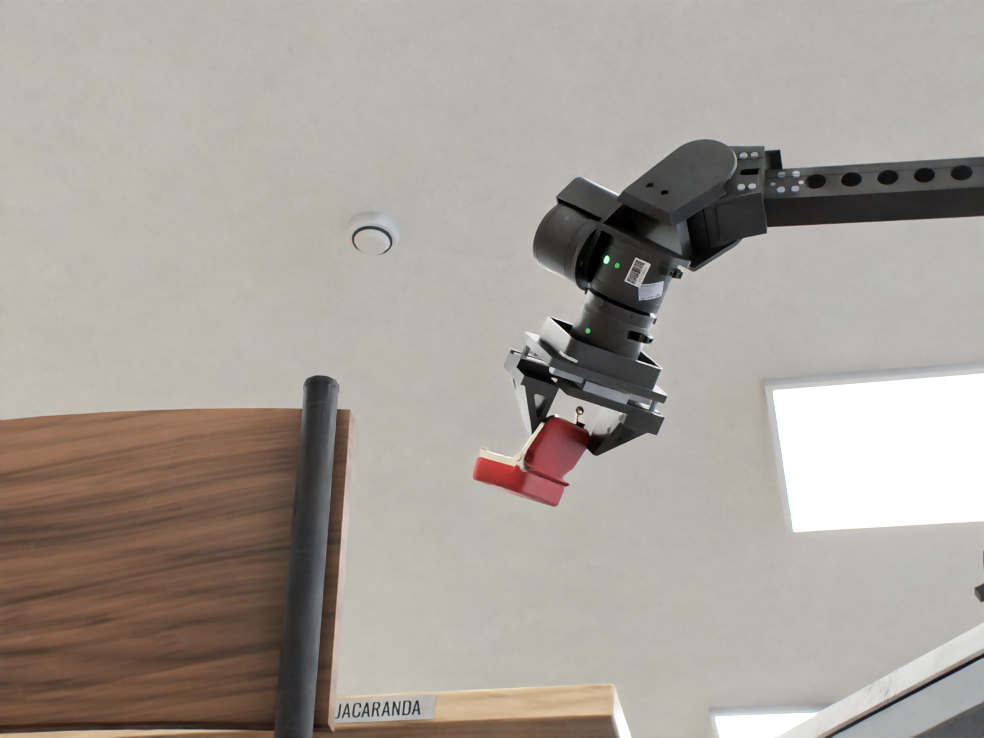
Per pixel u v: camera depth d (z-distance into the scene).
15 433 1.094
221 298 3.977
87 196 3.752
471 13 3.304
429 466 4.420
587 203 1.430
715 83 3.395
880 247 3.712
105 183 3.718
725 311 3.898
